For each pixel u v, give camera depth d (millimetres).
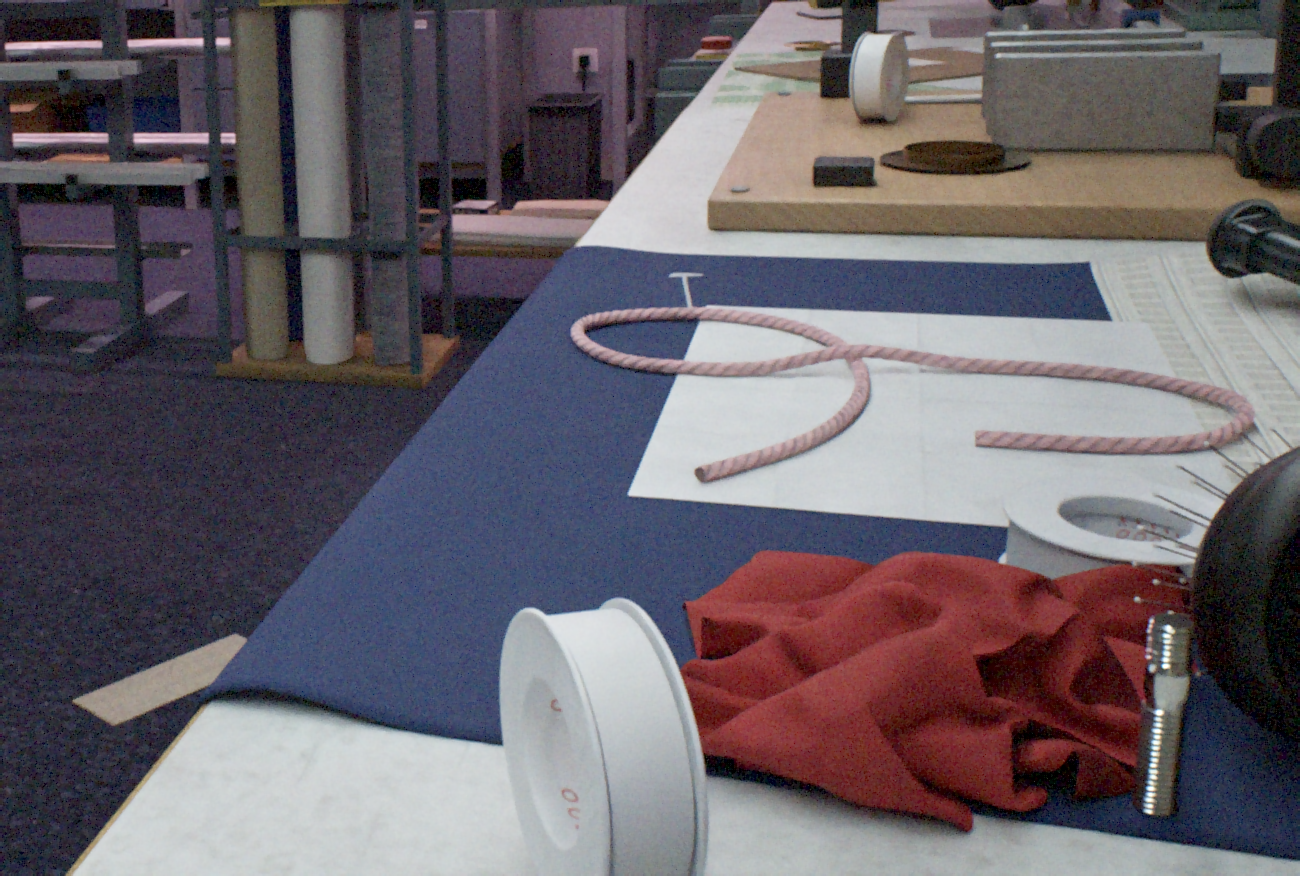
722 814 347
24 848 2007
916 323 687
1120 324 668
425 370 3728
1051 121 940
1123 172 878
